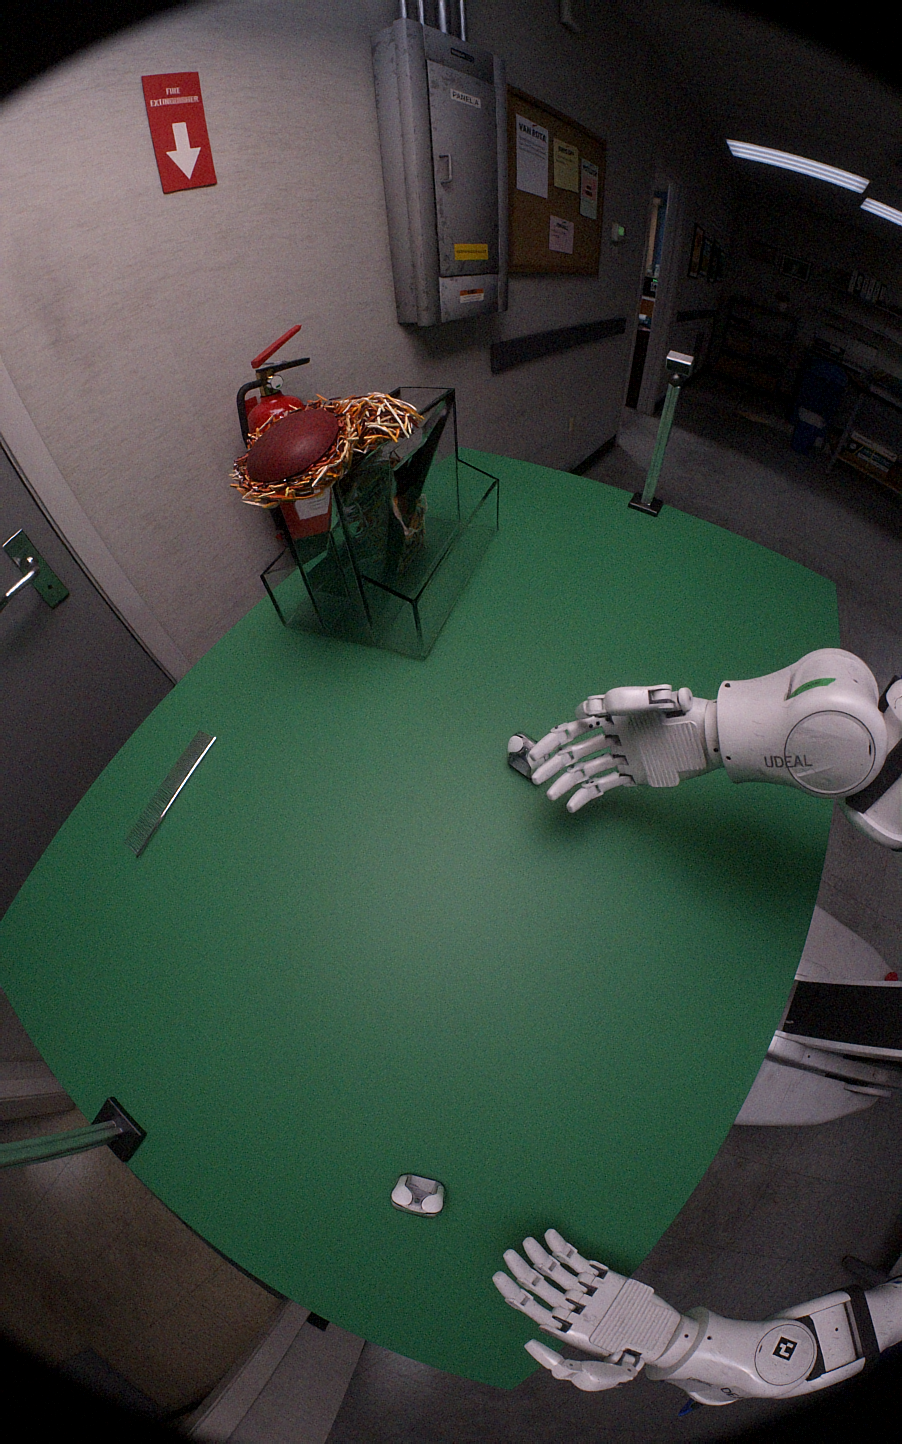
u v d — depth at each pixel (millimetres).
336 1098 311
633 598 628
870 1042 392
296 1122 294
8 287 188
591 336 1520
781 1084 552
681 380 530
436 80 244
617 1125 286
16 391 298
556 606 621
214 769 501
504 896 417
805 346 3204
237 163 276
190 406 565
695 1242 545
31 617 508
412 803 473
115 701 738
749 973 352
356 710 539
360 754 506
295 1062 329
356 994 368
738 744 258
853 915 1023
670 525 737
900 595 1846
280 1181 255
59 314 280
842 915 1030
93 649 647
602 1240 214
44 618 532
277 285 524
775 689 251
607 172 832
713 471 2470
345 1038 344
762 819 439
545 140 565
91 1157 641
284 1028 347
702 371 4173
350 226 521
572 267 1094
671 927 388
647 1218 222
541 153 603
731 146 1039
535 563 674
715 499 2253
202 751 515
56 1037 306
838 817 1208
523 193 705
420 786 483
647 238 1350
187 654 857
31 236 156
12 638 489
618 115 584
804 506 2304
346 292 641
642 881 416
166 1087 298
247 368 605
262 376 565
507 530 724
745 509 2211
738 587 645
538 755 360
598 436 2279
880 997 431
